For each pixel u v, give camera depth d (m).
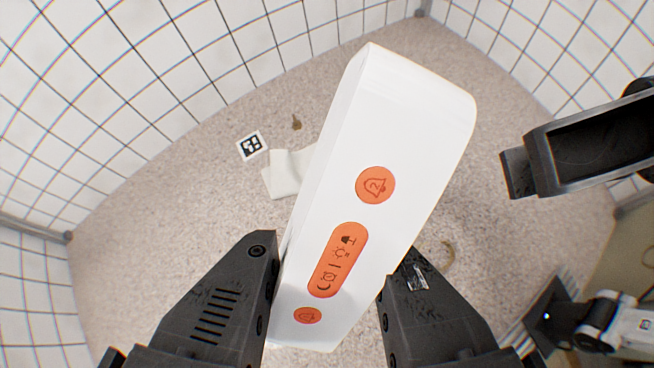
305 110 0.567
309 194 0.091
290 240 0.111
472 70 0.575
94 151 0.424
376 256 0.086
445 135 0.069
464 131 0.069
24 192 0.307
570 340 0.226
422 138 0.069
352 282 0.091
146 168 0.561
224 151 0.547
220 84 0.539
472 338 0.060
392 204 0.078
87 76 0.300
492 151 0.474
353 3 0.547
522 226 0.401
